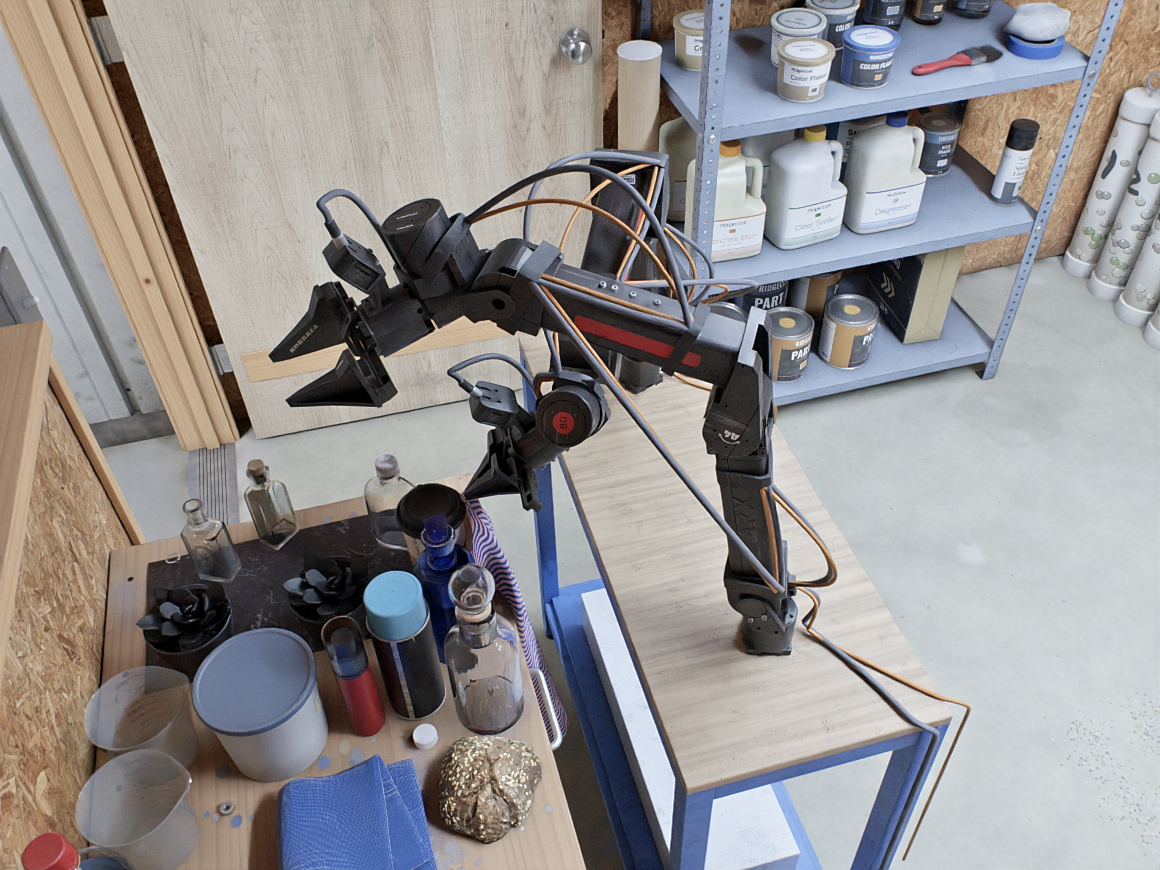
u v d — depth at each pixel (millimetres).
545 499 1902
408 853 1058
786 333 2569
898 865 1848
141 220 2217
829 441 2636
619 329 938
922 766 1200
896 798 1272
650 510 1388
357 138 2198
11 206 2204
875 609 1260
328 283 1019
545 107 2261
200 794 1126
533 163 2346
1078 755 1993
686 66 2221
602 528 1367
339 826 1076
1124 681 2109
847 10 2210
